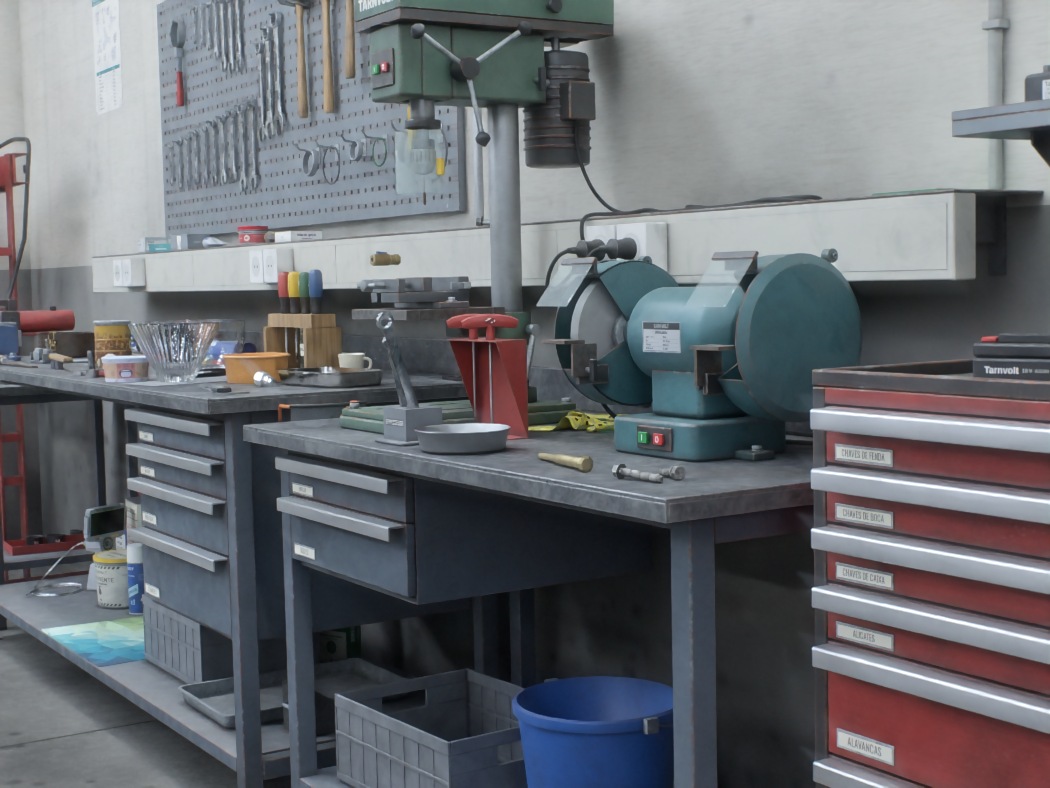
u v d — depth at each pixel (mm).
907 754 1736
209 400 2945
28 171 5629
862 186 2432
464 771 2609
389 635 3903
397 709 3413
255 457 3079
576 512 2707
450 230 3169
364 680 3660
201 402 2967
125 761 3652
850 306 2149
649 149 2886
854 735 1803
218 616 3124
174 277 4541
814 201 2268
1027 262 2173
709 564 1918
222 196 4613
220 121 4556
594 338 2410
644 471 2099
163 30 4949
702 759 1928
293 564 2926
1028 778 1594
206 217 4732
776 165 2596
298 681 2944
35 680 4428
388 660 3916
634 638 3018
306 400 3054
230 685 3576
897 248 2136
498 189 2850
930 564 1650
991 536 1616
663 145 2850
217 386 3103
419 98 2731
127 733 3881
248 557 3037
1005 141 2193
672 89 2818
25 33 6357
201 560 3102
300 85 4036
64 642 4125
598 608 3116
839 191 2475
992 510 1575
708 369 2117
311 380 3205
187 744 3777
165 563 3374
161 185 5107
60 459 6294
